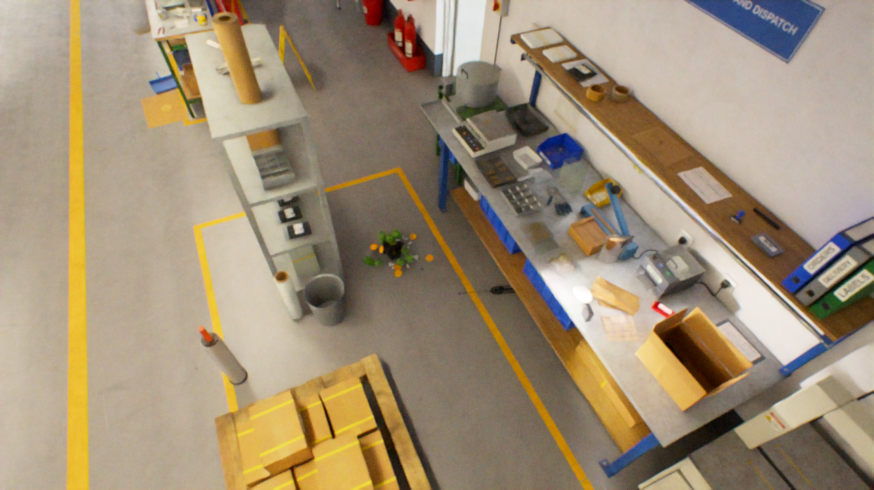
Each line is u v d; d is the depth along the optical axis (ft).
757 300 7.664
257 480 7.817
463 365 10.188
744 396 7.241
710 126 7.431
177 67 16.782
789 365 7.329
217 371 9.927
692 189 7.187
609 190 8.549
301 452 7.681
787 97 6.258
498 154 10.405
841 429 5.517
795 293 6.063
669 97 7.962
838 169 5.980
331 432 8.660
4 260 11.478
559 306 10.009
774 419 6.337
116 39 17.776
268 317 10.752
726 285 7.988
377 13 18.679
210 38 8.796
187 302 10.924
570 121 10.594
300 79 16.587
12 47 17.195
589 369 9.528
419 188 13.461
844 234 5.393
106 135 14.414
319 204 10.385
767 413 6.412
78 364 9.926
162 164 13.717
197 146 14.247
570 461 9.054
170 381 9.763
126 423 9.222
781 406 6.170
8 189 12.912
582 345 9.528
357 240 12.218
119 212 12.537
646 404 7.111
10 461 8.745
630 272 8.621
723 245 7.173
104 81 16.116
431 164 14.100
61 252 11.678
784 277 6.215
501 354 10.376
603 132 8.795
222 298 11.020
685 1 7.140
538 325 10.149
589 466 9.010
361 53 17.764
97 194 12.908
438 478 8.792
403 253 11.821
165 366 9.959
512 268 11.018
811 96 5.995
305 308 10.927
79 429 9.127
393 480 7.854
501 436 9.297
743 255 6.467
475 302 11.178
